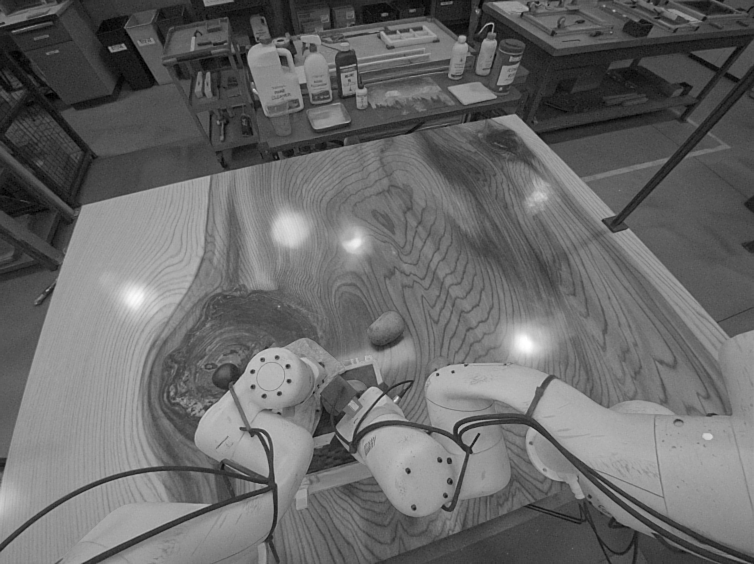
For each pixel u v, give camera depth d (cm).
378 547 55.9
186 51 188.5
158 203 108.8
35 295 191.6
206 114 304.9
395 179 111.4
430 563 117.4
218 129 253.1
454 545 120.2
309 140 123.3
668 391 69.1
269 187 111.2
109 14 313.1
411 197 106.1
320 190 109.4
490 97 135.2
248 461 31.9
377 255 93.0
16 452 65.1
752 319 168.4
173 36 205.2
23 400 71.6
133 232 101.4
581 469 20.9
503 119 131.1
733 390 18.8
